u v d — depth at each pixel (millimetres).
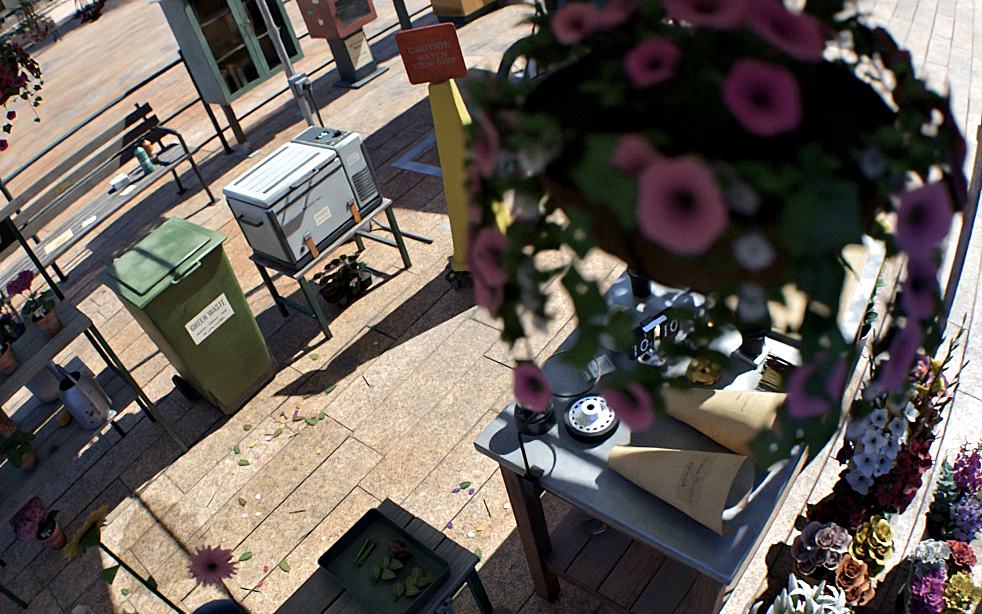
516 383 558
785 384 373
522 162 413
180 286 2731
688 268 410
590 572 1895
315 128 3255
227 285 2905
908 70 359
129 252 2939
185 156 4600
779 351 1507
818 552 1374
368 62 5705
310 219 3079
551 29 501
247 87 4911
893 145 299
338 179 3103
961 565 1329
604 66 398
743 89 295
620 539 1936
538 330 473
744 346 1506
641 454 1354
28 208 4317
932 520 1639
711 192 307
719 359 363
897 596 1565
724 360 375
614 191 354
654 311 1721
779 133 391
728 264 328
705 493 1201
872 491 1642
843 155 363
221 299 2911
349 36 5453
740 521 1260
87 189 4564
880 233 538
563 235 396
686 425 1459
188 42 4578
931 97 310
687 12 304
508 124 422
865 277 1566
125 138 4649
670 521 1316
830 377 364
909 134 311
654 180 327
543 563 1982
